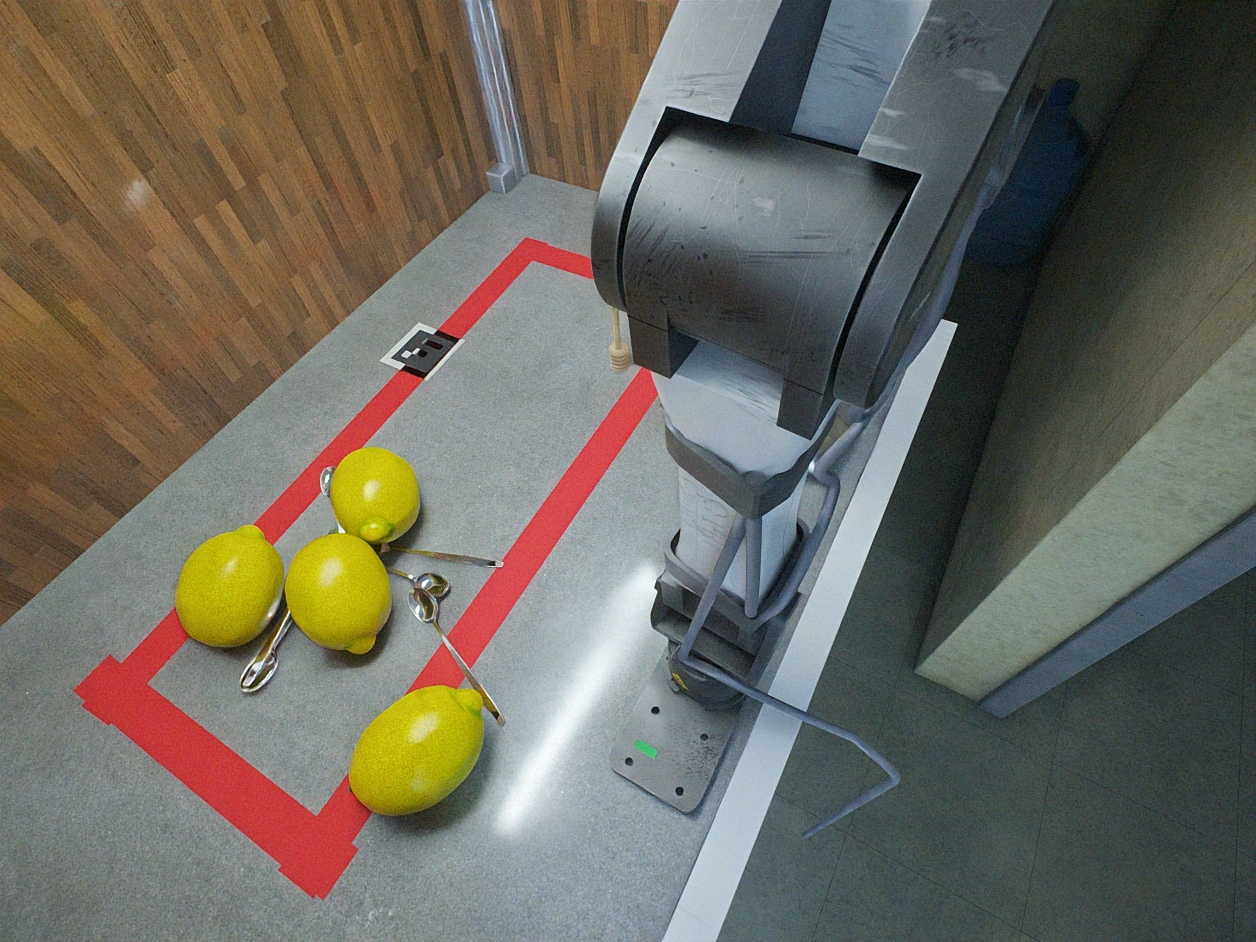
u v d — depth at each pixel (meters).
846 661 1.376
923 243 0.149
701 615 0.347
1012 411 1.494
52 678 0.527
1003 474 1.303
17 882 0.444
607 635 0.522
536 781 0.463
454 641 0.526
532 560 0.564
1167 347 0.731
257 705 0.505
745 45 0.167
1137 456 0.712
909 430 0.625
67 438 0.546
